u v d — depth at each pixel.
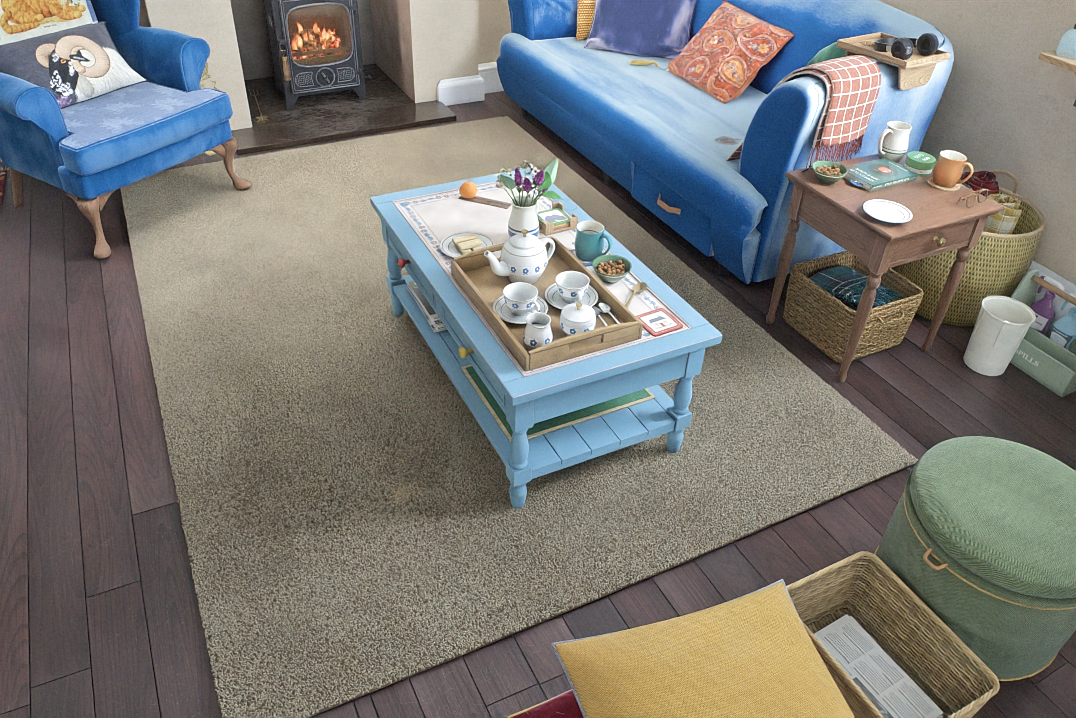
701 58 3.622
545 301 2.161
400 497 2.180
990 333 2.634
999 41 2.921
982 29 2.968
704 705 1.430
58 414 2.407
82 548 2.017
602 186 3.767
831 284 2.786
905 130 2.612
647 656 1.510
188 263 3.078
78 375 2.555
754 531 2.127
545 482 2.248
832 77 2.490
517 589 1.951
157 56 3.323
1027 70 2.854
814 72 2.520
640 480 2.264
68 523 2.078
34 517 2.088
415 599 1.925
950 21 3.079
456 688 1.760
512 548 2.057
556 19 4.155
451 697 1.742
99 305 2.868
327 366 2.619
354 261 3.135
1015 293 2.759
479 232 2.465
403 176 3.744
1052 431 2.501
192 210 3.432
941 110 3.220
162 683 1.737
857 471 2.313
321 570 1.981
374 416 2.434
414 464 2.280
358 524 2.106
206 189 3.587
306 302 2.899
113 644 1.806
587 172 3.883
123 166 3.022
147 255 3.114
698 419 2.470
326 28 4.379
